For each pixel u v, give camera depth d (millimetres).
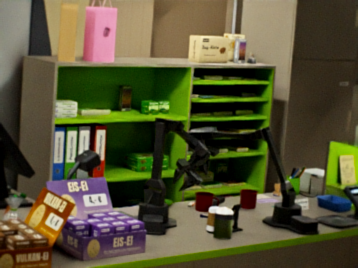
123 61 5521
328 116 6512
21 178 5496
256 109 6268
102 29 5358
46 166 5231
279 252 3744
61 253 3321
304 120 6371
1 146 3814
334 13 6374
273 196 4563
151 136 6067
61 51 5225
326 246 3914
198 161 4050
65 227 3348
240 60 6065
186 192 5944
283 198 3956
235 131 6162
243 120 6382
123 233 3340
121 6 6033
